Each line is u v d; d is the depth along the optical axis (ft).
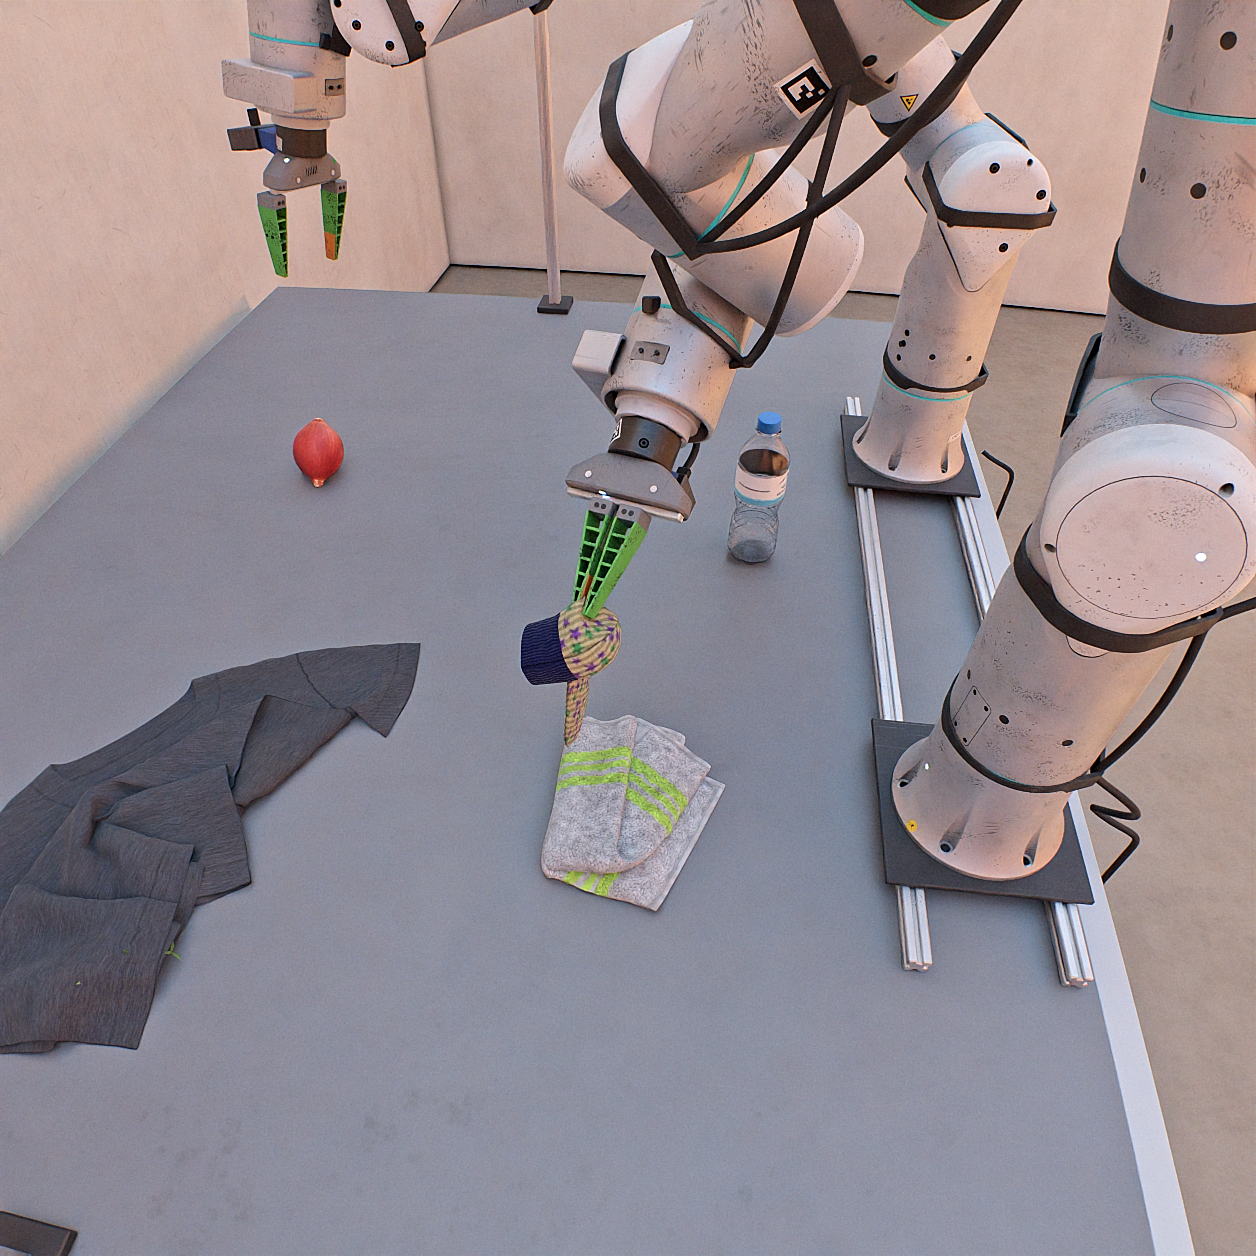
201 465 3.888
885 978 2.186
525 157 10.961
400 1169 1.855
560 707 2.850
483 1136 1.910
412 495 3.714
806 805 2.575
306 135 2.809
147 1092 1.955
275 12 2.493
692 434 2.214
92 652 3.015
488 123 10.710
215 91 6.356
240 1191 1.811
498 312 5.075
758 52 1.395
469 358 4.643
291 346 4.762
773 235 1.458
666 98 1.544
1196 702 6.272
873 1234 1.766
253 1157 1.863
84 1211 1.764
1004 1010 2.120
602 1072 2.017
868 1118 1.939
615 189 1.686
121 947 2.123
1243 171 1.262
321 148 2.876
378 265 9.794
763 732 2.778
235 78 2.614
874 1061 2.034
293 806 2.556
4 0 3.225
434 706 2.848
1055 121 9.675
